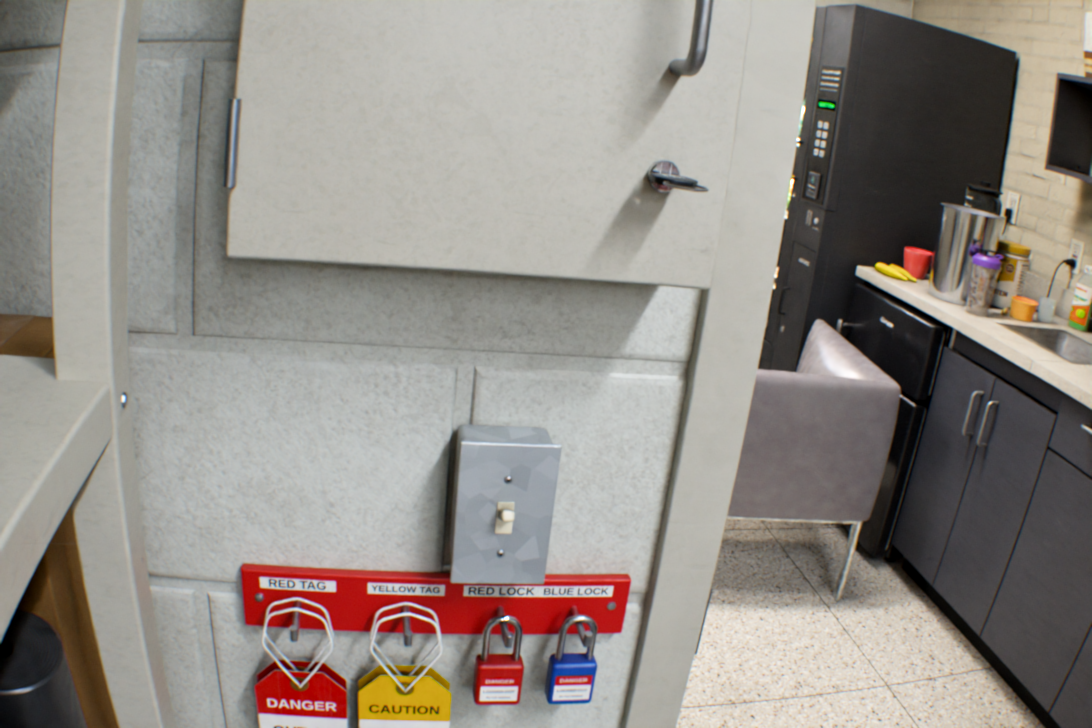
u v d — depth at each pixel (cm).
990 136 304.5
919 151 301.2
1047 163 257.9
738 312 64.1
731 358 65.2
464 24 47.2
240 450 61.8
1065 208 277.1
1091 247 263.5
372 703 66.9
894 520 281.1
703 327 64.0
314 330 60.1
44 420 34.9
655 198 52.6
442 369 62.8
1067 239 276.3
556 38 48.4
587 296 63.0
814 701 213.7
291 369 60.6
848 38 284.6
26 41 49.0
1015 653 210.0
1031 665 202.2
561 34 48.4
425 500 65.8
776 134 60.1
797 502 247.1
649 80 50.2
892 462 276.1
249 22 44.8
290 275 58.5
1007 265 267.3
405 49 47.1
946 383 257.1
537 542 63.4
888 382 242.5
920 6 365.8
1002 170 313.7
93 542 42.6
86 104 35.5
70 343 39.0
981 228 256.9
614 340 64.5
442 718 68.6
